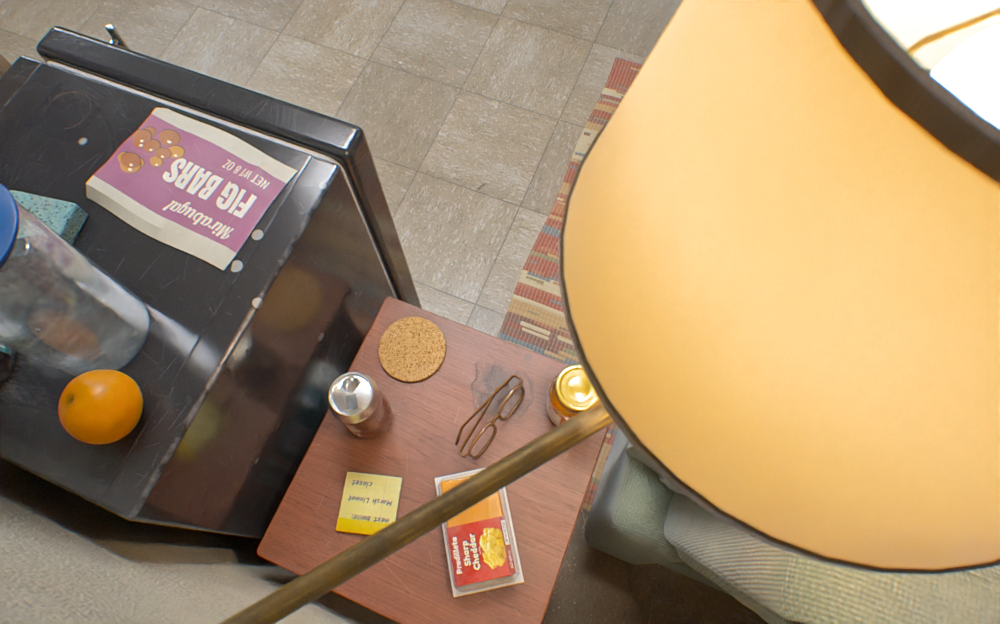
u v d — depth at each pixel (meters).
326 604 0.896
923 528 0.212
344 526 0.837
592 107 1.809
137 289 0.695
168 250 0.712
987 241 0.127
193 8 2.004
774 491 0.229
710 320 0.201
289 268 0.720
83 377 0.593
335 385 0.793
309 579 0.273
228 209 0.725
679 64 0.197
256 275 0.697
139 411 0.615
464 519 0.803
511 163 1.745
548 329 1.553
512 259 1.634
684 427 0.240
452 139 1.782
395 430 0.890
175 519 0.677
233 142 0.760
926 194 0.130
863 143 0.136
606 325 0.260
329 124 0.776
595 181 0.270
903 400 0.166
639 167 0.221
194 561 0.782
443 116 1.813
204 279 0.697
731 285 0.187
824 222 0.152
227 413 0.702
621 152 0.240
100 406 0.582
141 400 0.619
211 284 0.694
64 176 0.755
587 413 0.297
